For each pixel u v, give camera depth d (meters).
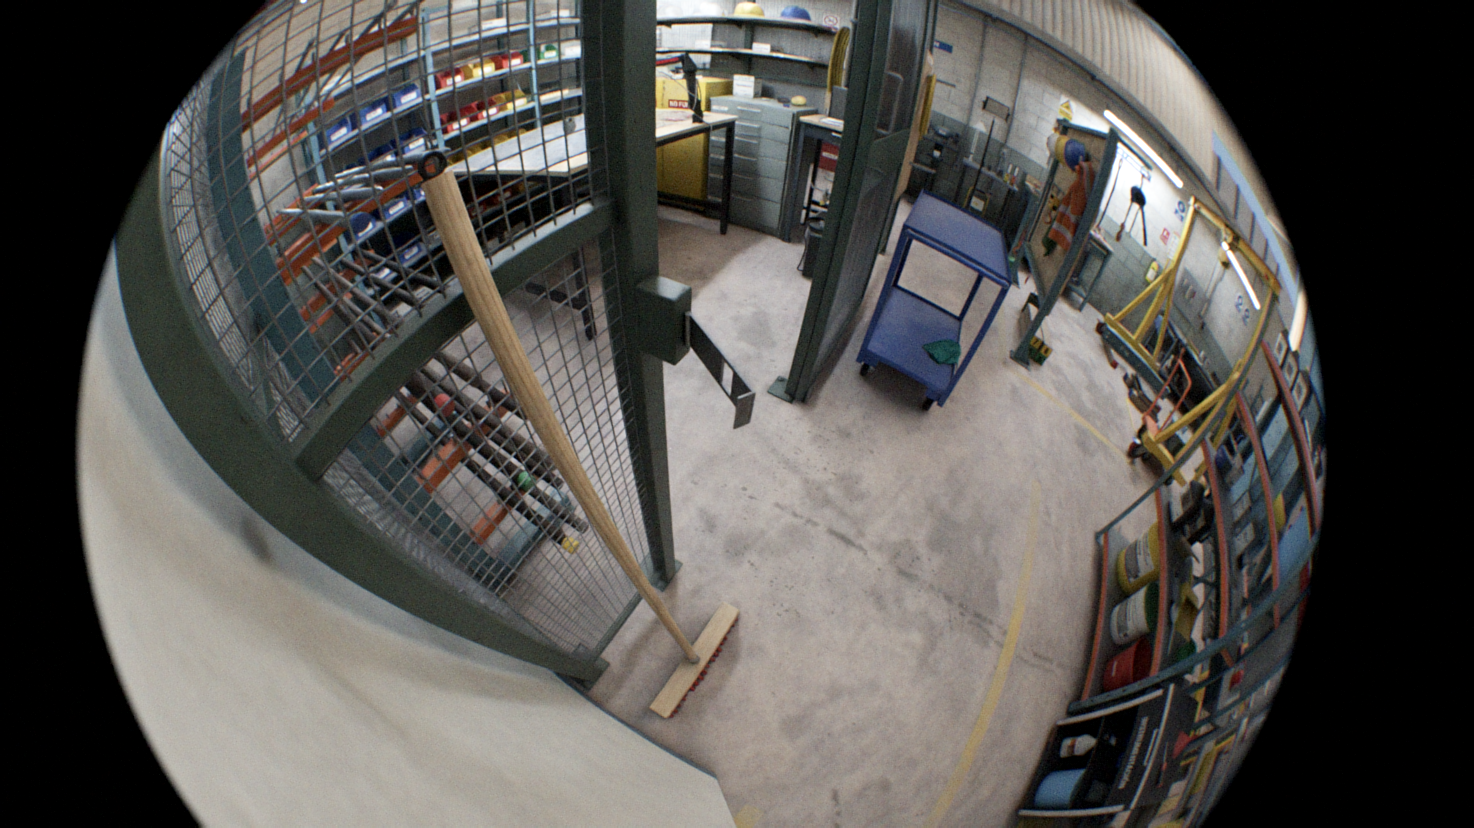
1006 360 2.112
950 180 3.241
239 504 0.179
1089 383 2.117
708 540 1.450
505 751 0.309
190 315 0.057
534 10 0.142
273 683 0.094
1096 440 1.798
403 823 0.095
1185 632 0.536
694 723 1.097
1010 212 3.025
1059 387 2.035
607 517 0.496
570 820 0.243
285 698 0.096
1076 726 0.834
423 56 0.914
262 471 0.146
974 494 1.570
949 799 0.857
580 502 0.454
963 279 2.634
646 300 0.453
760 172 2.299
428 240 1.825
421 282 0.733
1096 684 0.895
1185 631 0.539
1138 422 1.956
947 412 1.826
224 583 0.100
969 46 1.731
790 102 2.040
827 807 0.912
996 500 1.554
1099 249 2.149
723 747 1.052
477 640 0.475
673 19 1.677
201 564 0.080
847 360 1.978
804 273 2.369
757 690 1.162
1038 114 1.865
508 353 0.299
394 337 0.243
